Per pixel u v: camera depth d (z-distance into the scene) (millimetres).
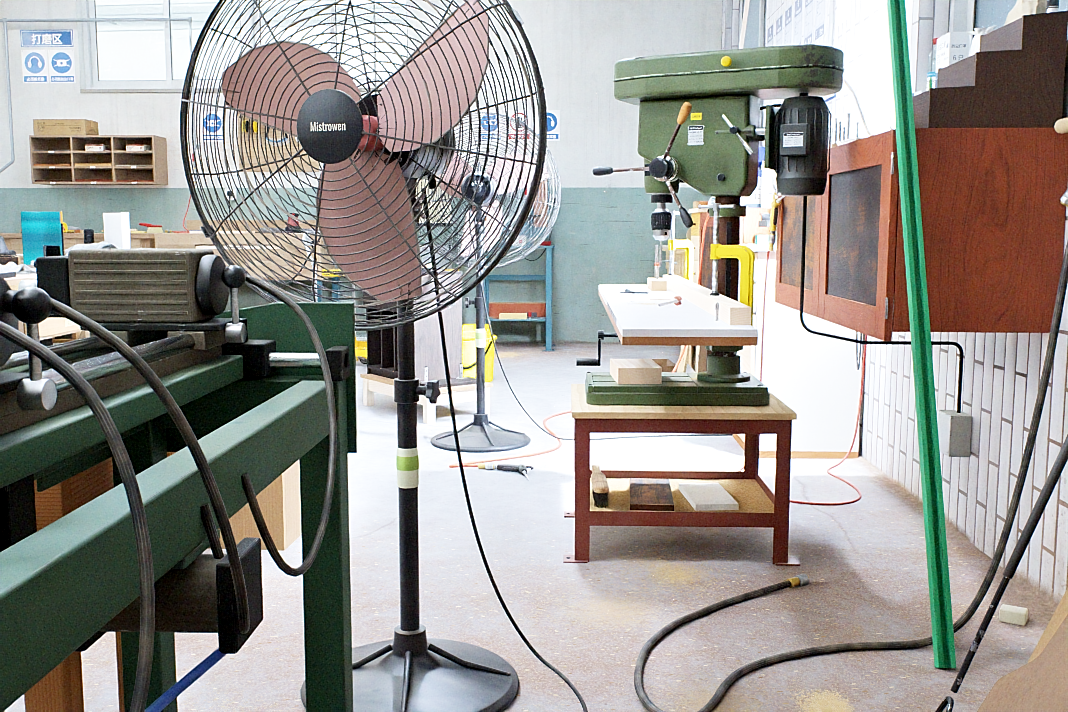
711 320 2306
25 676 539
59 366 634
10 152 8096
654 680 2047
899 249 2410
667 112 2869
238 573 751
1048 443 2474
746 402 2797
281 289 1727
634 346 7887
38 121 7810
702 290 2787
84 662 2131
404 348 1916
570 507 3320
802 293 2915
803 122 2705
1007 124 2377
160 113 8019
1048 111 2371
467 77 1665
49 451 774
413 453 1940
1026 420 2590
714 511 2846
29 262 4499
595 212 7994
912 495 3429
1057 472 1767
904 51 2392
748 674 2075
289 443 1049
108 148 7963
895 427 3628
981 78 2367
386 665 1974
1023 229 2394
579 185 7973
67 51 7985
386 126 1725
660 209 2956
